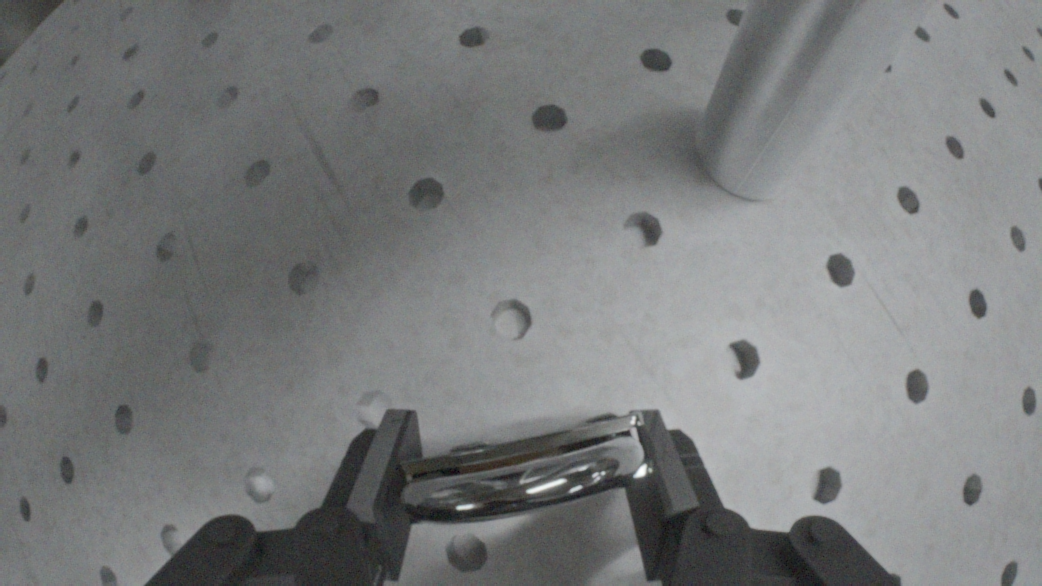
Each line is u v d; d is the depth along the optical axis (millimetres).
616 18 186
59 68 222
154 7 222
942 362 138
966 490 131
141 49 211
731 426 140
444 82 181
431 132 174
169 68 201
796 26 89
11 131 212
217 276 165
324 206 169
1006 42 180
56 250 177
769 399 141
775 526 129
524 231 161
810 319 147
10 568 131
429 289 158
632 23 184
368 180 171
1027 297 140
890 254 151
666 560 83
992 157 159
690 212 160
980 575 112
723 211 159
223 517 73
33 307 169
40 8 337
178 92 195
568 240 159
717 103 138
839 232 154
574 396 146
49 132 203
